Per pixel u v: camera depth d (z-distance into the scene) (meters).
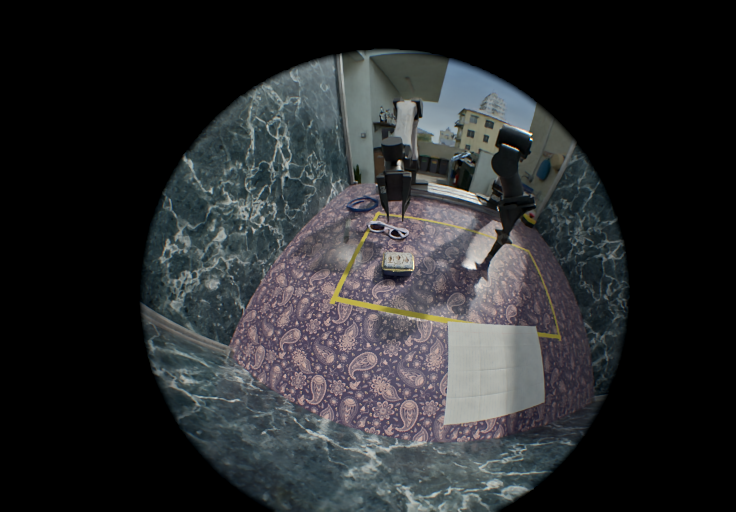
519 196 0.201
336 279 0.348
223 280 0.222
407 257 0.333
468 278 0.346
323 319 0.293
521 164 1.050
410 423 0.188
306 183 0.413
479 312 0.295
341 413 0.198
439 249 0.401
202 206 0.117
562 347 0.217
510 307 0.298
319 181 0.477
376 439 0.160
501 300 0.309
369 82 0.642
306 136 0.289
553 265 0.395
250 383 0.174
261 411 0.116
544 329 0.255
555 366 0.196
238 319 0.279
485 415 0.179
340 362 0.248
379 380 0.231
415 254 0.389
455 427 0.176
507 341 0.253
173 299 0.094
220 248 0.197
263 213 0.293
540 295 0.313
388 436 0.176
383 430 0.182
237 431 0.056
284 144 0.237
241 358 0.232
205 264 0.165
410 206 0.549
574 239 0.289
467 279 0.344
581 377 0.147
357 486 0.055
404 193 0.302
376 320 0.292
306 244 0.429
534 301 0.303
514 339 0.253
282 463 0.052
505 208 0.243
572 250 0.310
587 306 0.228
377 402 0.210
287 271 0.369
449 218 0.504
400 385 0.226
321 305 0.311
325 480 0.053
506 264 0.378
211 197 0.129
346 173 0.648
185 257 0.112
